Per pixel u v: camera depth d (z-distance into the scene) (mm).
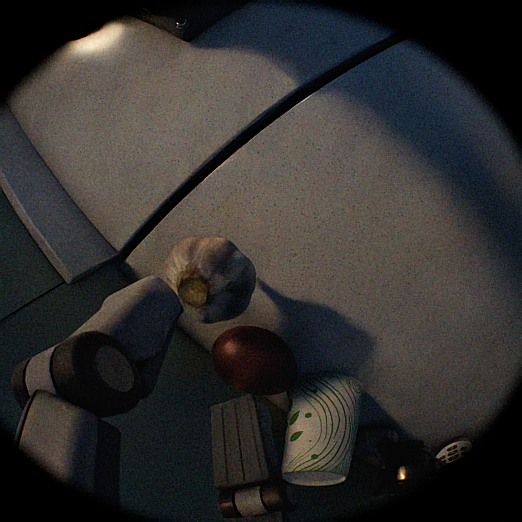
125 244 229
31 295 154
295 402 219
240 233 197
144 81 160
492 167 122
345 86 132
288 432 192
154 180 195
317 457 149
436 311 179
